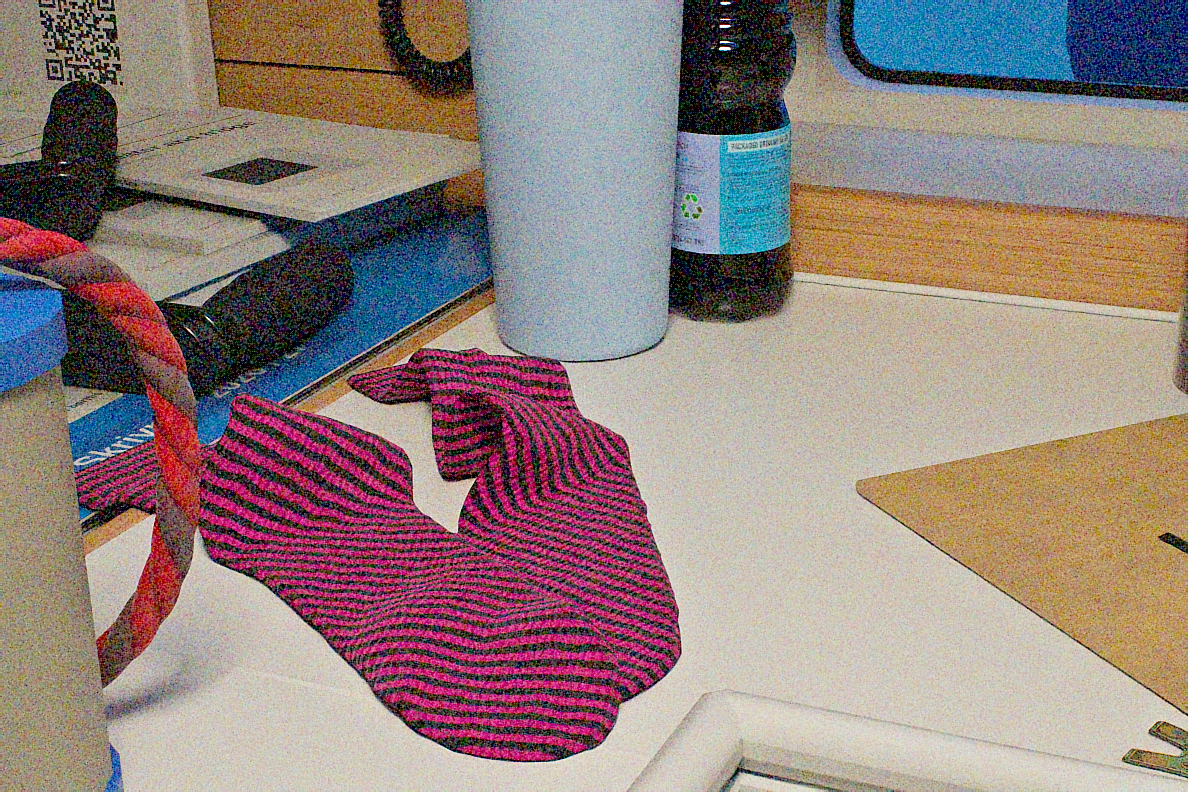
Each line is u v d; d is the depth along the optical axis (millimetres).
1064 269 793
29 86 1178
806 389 711
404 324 813
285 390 738
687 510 608
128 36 1134
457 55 1128
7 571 392
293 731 481
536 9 686
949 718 481
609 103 700
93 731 425
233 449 579
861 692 495
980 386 711
